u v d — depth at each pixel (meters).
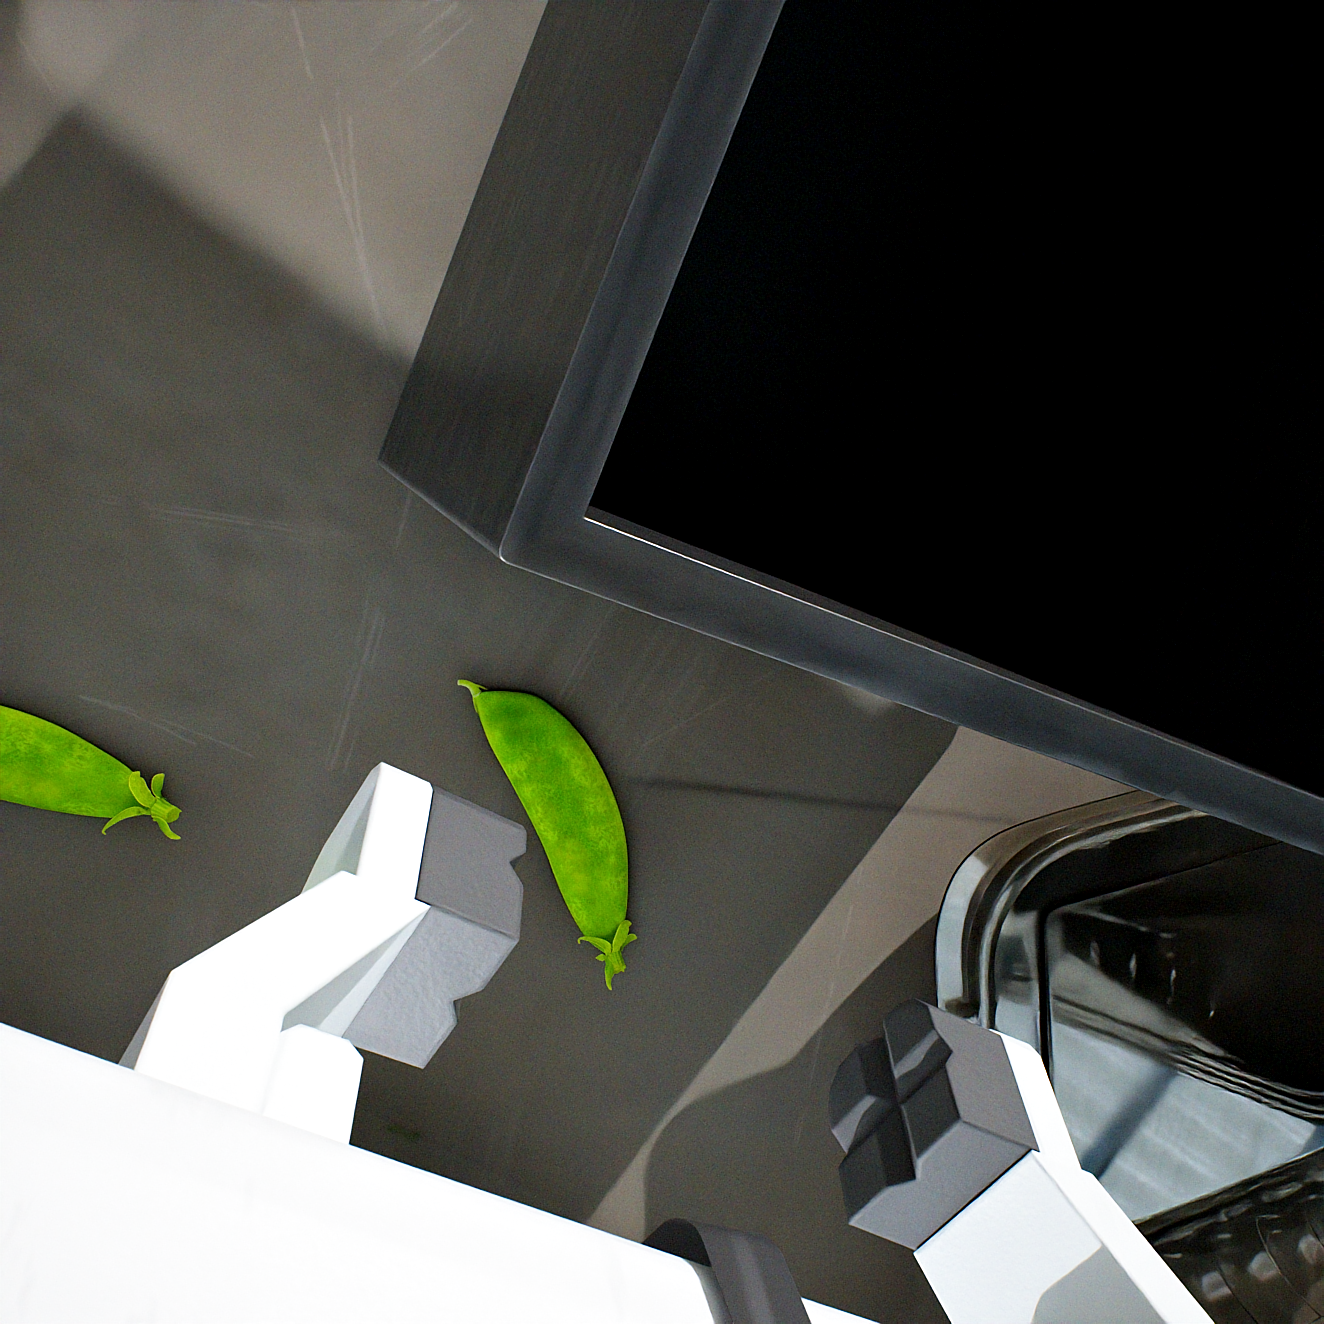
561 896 0.356
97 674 0.306
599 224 0.191
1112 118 0.337
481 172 0.305
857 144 0.318
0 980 0.316
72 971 0.321
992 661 0.307
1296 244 0.313
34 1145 0.064
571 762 0.341
